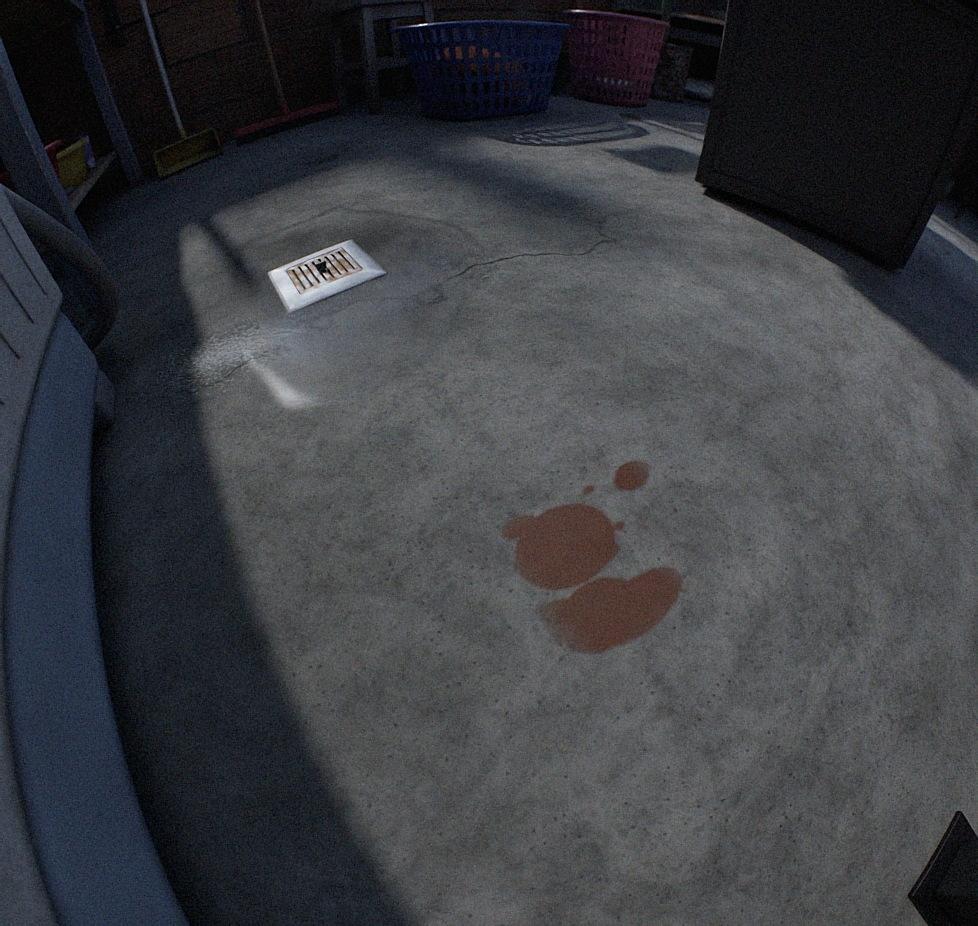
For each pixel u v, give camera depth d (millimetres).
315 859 178
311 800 200
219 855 173
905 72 308
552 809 197
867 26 295
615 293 474
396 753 220
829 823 160
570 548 293
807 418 355
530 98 1148
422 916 159
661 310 455
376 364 413
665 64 1340
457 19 1342
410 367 408
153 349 463
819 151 510
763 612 254
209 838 179
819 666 225
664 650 248
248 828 186
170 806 187
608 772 207
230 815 190
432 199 659
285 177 829
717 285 491
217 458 354
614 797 197
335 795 203
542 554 292
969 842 101
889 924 97
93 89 774
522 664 250
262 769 210
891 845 135
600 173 739
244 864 171
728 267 521
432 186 699
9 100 252
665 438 348
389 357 418
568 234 565
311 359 424
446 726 229
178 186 960
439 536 304
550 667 248
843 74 384
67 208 426
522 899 165
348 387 396
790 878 145
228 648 256
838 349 419
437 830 192
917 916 91
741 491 313
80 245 338
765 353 412
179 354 450
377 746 222
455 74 920
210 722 225
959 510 277
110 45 760
